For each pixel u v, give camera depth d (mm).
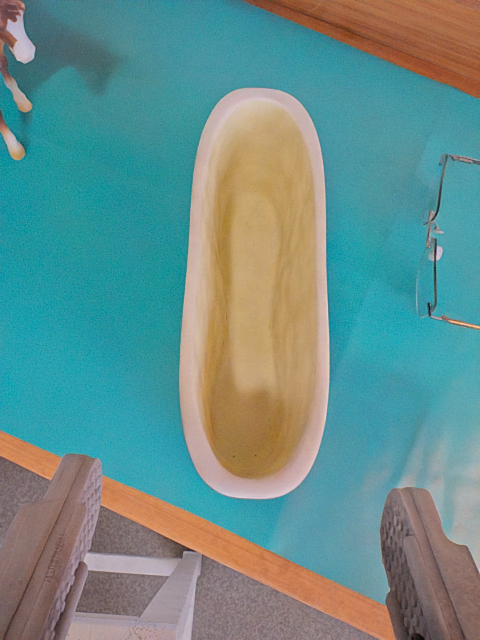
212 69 459
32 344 367
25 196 406
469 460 358
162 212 408
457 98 464
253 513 339
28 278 383
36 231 397
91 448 346
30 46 314
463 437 363
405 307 392
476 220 423
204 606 1118
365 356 378
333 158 435
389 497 176
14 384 357
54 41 460
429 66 477
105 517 1165
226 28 476
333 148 439
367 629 321
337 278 397
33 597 121
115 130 430
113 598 1112
